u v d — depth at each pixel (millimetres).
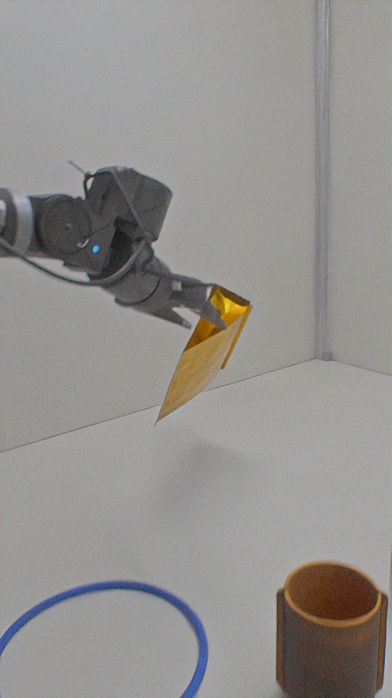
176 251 1120
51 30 900
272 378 1290
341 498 785
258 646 538
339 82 1225
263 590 614
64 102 934
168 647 543
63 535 733
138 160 1033
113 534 730
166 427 1053
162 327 1134
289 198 1269
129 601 607
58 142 941
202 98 1088
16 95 888
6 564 679
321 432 998
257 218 1225
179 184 1094
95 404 1078
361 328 1310
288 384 1246
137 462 922
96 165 988
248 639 548
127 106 1001
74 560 681
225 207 1169
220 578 637
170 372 1167
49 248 458
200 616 581
